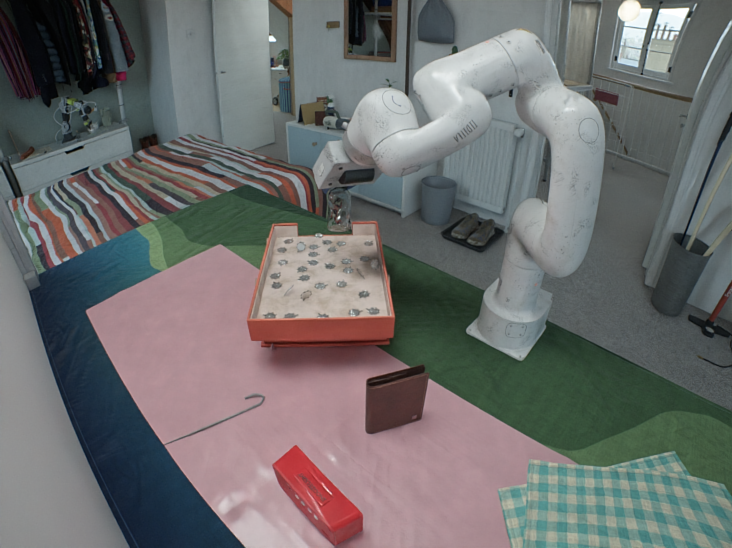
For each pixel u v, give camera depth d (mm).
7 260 709
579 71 3679
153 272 948
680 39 3987
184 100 3322
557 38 1966
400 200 2703
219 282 915
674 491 461
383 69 2770
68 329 754
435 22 2242
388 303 662
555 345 750
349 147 571
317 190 2019
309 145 3066
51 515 260
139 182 1964
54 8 2326
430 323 809
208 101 3521
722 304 1668
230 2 3090
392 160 512
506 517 465
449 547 436
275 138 4442
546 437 574
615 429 570
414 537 450
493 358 726
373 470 538
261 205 1267
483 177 2534
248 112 3830
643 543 407
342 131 2864
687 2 3810
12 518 213
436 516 475
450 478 525
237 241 1076
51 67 2455
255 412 620
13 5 2169
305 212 1223
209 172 2051
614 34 4396
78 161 2868
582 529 432
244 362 710
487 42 480
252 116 3892
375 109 503
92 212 1665
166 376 670
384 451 566
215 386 660
